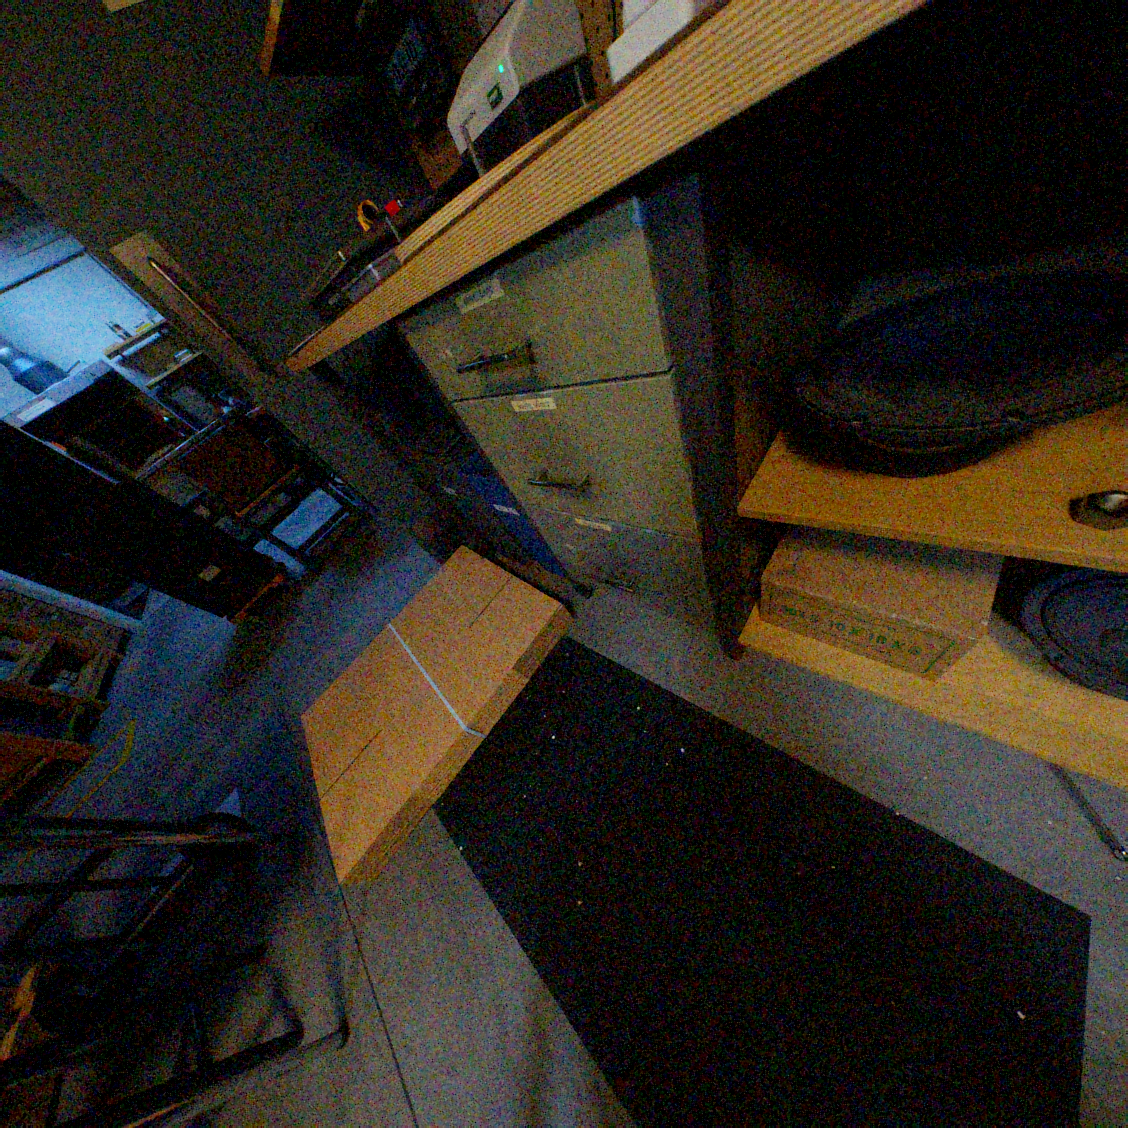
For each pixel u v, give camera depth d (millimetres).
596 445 472
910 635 499
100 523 1635
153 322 2834
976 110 484
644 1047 538
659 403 361
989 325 348
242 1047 780
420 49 709
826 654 632
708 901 602
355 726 1091
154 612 3383
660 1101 503
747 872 603
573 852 730
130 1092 826
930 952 481
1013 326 335
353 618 1695
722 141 290
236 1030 807
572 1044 573
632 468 467
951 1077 424
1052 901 466
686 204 233
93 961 951
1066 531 297
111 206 739
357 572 1981
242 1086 566
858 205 558
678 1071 512
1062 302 313
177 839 840
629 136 202
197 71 751
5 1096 845
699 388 331
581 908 670
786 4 144
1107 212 487
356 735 1065
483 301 387
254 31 781
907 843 547
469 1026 640
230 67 776
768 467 482
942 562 498
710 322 281
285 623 1987
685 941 586
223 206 835
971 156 512
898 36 437
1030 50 436
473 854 812
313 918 887
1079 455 327
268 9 783
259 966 873
